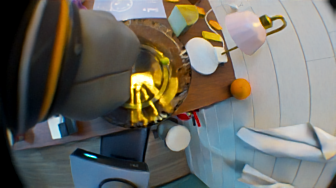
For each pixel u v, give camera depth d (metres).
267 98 0.378
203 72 0.407
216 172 0.828
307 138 0.178
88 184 0.224
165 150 1.290
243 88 0.402
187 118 0.863
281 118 0.323
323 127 0.134
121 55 0.058
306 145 0.176
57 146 0.701
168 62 0.341
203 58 0.410
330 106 0.108
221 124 0.691
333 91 0.092
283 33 0.232
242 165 0.551
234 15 0.199
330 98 0.107
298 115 0.247
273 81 0.337
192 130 1.091
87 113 0.050
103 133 0.276
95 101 0.051
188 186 1.087
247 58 0.425
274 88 0.338
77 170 0.216
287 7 0.161
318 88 0.156
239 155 0.572
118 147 0.849
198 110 0.904
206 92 0.431
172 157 1.322
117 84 0.064
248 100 0.475
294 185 0.201
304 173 0.173
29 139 0.114
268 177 0.348
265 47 0.327
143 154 0.939
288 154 0.230
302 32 0.157
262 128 0.418
